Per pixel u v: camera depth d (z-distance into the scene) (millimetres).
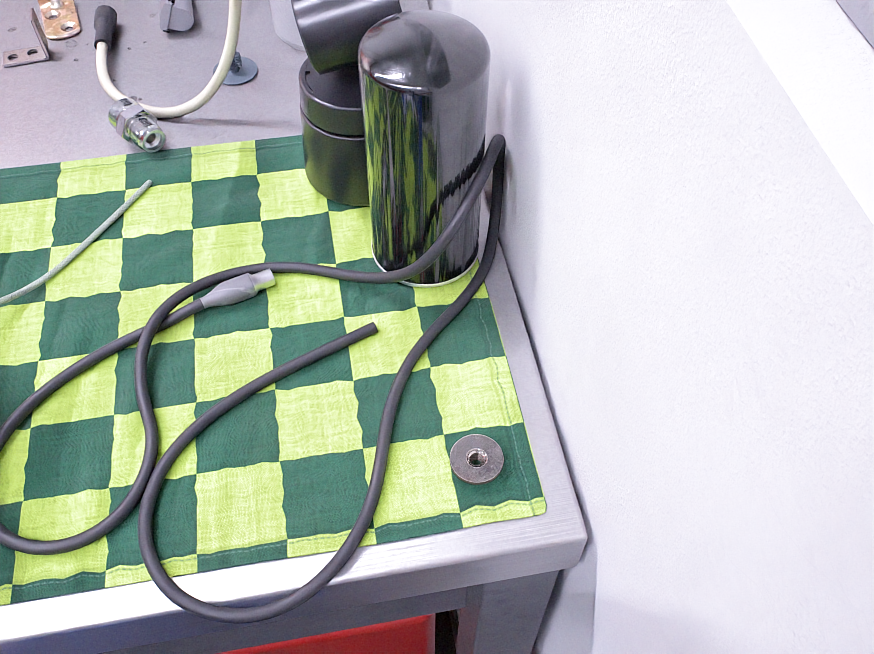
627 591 355
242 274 467
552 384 434
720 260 226
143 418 412
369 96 378
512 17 408
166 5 582
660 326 276
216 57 589
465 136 389
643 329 291
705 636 275
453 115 375
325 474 402
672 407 275
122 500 393
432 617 811
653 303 279
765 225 201
